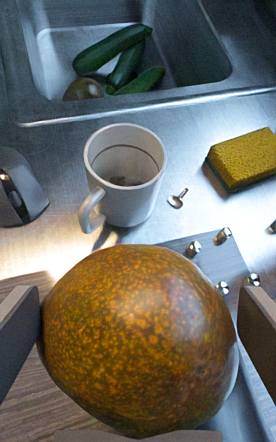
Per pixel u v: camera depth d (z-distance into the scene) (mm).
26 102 432
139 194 285
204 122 446
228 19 561
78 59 677
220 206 384
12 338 94
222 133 440
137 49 709
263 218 381
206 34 570
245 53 523
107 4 765
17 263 330
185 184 395
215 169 401
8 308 97
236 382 196
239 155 385
